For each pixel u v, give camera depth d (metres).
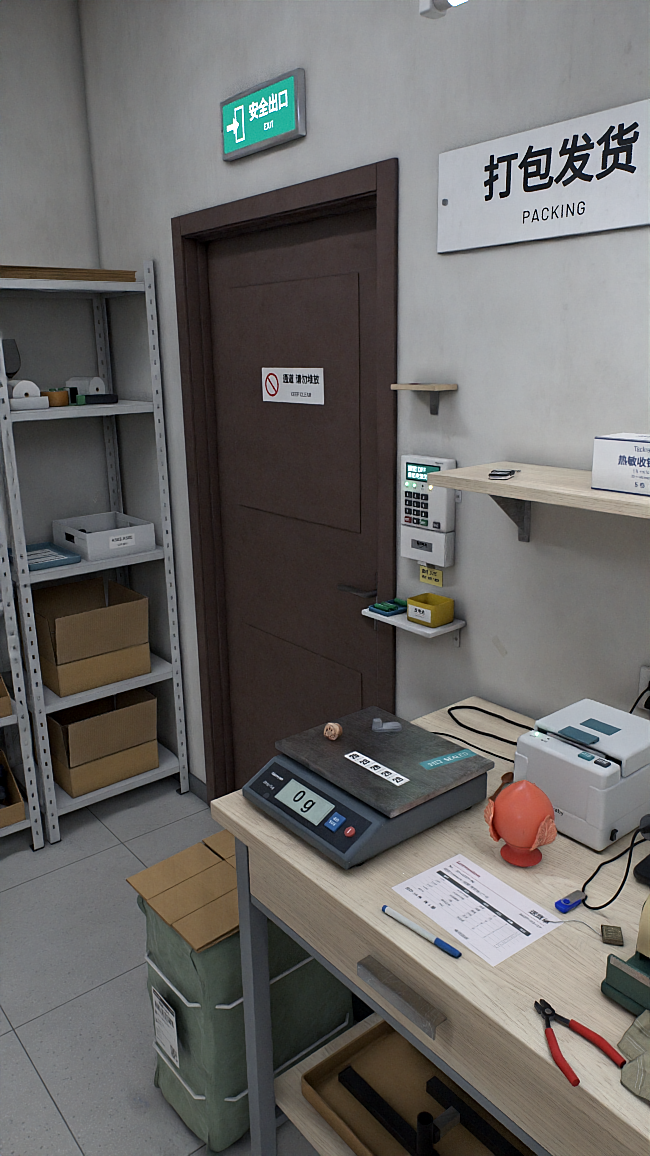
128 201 2.867
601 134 1.474
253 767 3.032
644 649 1.607
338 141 2.011
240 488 2.759
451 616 1.953
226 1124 1.790
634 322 1.502
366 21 1.872
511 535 1.813
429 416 1.940
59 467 3.182
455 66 1.706
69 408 2.731
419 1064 1.766
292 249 2.330
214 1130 1.781
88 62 2.911
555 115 1.550
